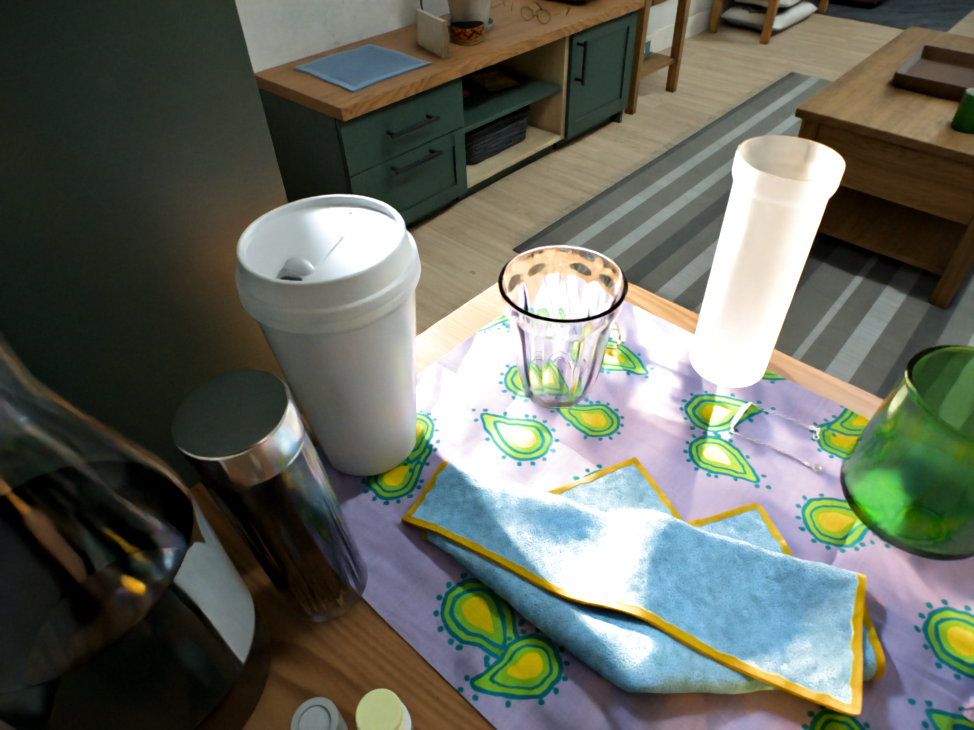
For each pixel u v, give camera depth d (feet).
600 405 1.418
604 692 0.972
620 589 1.030
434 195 6.980
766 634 1.005
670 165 8.267
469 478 1.236
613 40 8.214
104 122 1.214
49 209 1.209
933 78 6.404
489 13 7.660
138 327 1.457
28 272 1.231
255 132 1.458
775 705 0.951
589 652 0.983
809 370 1.493
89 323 1.367
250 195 1.521
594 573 1.079
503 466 1.298
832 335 5.726
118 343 1.437
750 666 0.959
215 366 1.668
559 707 0.958
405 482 1.273
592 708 0.956
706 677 0.947
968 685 0.965
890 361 5.461
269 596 1.101
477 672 0.998
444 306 6.163
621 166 8.301
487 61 6.553
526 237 7.058
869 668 0.962
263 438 0.745
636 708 0.954
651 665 0.940
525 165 8.347
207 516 1.223
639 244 6.886
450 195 7.170
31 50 1.077
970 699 0.946
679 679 0.936
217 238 1.507
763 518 1.187
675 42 9.722
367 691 0.982
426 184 6.839
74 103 1.161
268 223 1.066
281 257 0.989
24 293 1.242
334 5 6.599
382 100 5.782
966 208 5.454
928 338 5.674
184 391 1.630
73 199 1.233
